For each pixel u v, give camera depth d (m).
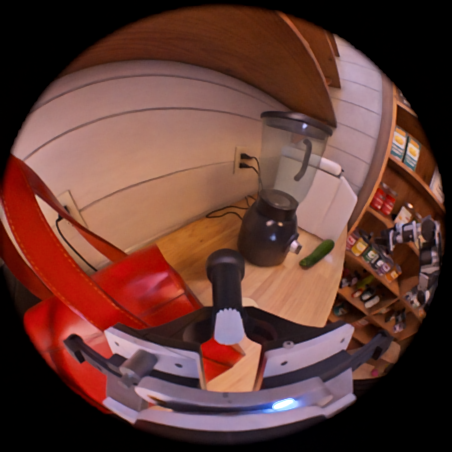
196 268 0.343
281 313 0.247
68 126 0.085
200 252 0.386
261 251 0.312
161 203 0.366
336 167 0.287
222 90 0.263
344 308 0.682
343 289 0.649
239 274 0.150
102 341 0.055
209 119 0.309
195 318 0.074
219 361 0.097
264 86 0.282
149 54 0.077
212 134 0.348
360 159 0.464
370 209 0.376
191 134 0.306
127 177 0.256
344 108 0.359
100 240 0.100
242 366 0.156
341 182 0.295
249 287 0.306
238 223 0.500
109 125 0.156
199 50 0.099
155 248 0.134
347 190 0.289
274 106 0.427
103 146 0.174
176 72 0.159
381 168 0.257
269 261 0.326
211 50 0.102
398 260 0.345
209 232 0.455
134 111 0.177
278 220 0.278
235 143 0.428
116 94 0.120
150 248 0.135
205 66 0.173
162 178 0.327
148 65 0.109
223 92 0.270
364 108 0.247
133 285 0.098
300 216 0.464
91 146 0.153
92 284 0.051
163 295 0.103
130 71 0.097
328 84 0.310
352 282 0.619
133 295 0.093
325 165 0.311
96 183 0.203
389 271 0.333
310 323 0.215
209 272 0.165
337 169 0.287
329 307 0.237
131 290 0.095
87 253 0.245
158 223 0.393
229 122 0.356
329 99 0.202
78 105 0.073
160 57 0.100
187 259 0.364
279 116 0.146
